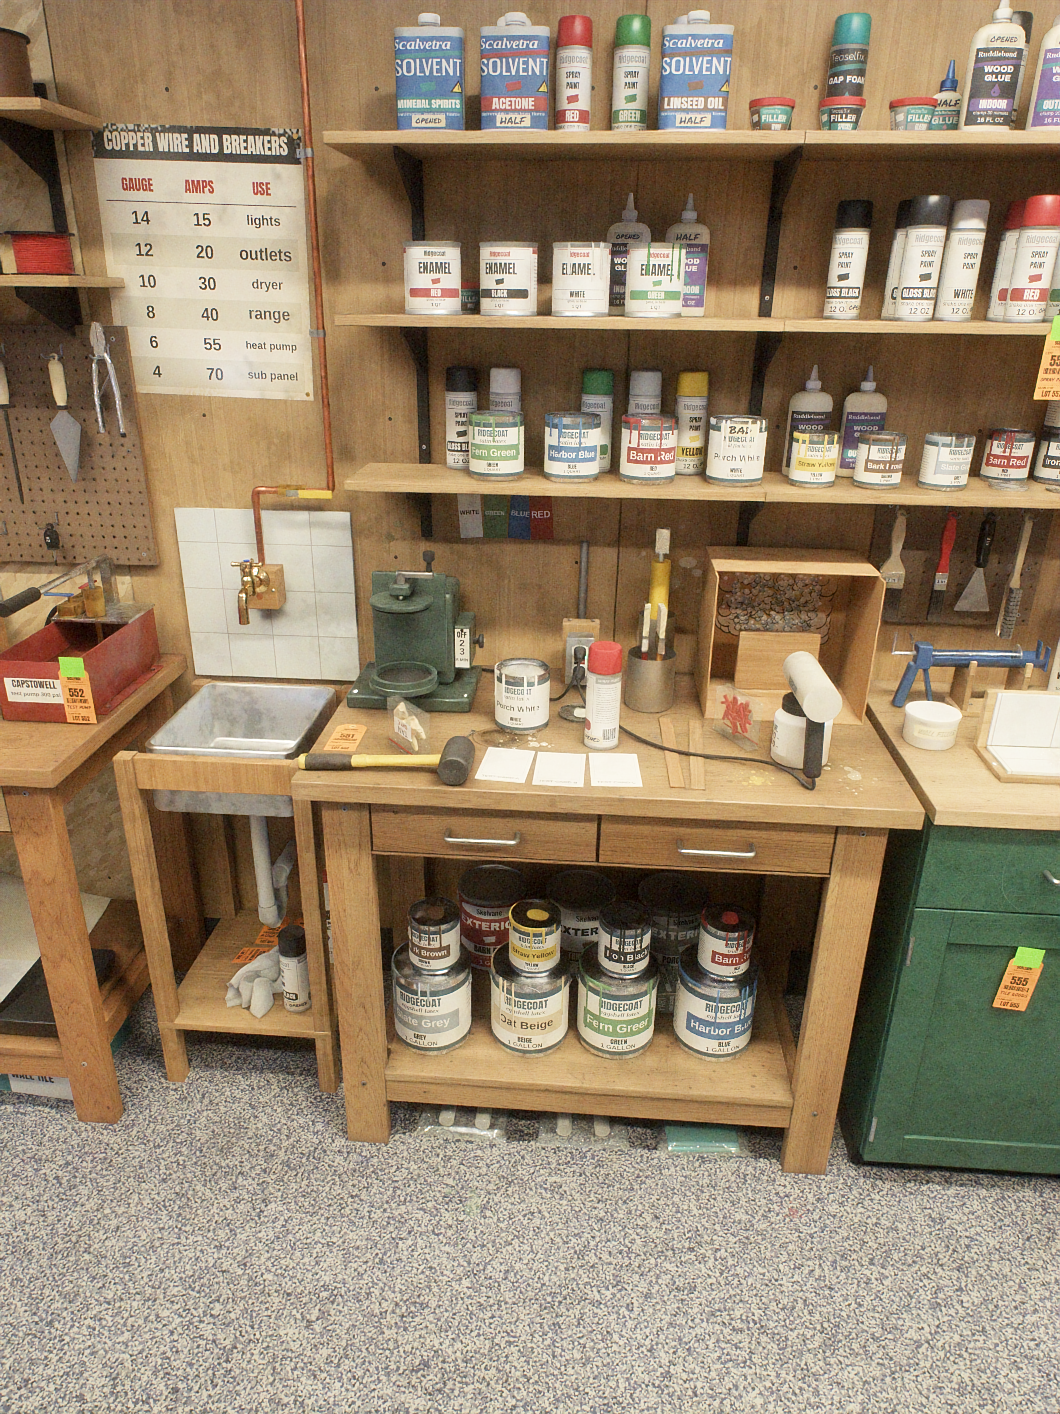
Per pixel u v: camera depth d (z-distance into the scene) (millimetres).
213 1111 2181
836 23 1694
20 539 2211
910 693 2129
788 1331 1731
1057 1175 2039
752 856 1710
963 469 1835
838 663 2164
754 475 1864
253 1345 1698
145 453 2136
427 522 2134
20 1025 2095
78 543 2204
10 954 2360
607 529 2121
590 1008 2043
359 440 2088
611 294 1878
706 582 2040
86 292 2013
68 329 1995
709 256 1894
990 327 1688
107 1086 2100
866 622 1958
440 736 1898
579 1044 2107
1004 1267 1850
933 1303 1782
